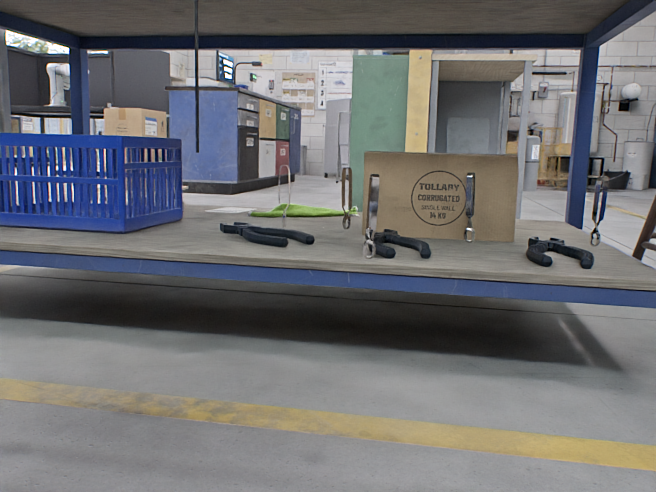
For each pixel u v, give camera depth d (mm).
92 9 1591
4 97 1923
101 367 1096
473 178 1343
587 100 1749
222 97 4953
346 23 1680
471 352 1234
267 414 921
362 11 1530
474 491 727
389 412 940
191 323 1382
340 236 1395
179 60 9050
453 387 1047
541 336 1356
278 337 1297
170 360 1141
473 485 740
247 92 5116
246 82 9240
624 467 792
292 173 7032
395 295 1703
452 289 1052
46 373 1060
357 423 899
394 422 906
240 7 1522
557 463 798
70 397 963
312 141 9195
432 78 3025
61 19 1732
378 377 1084
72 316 1412
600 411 965
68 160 1336
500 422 916
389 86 3079
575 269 1068
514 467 785
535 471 777
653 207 1731
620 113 8365
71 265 1179
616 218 4006
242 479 739
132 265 1155
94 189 1333
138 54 6354
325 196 5198
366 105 3114
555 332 1389
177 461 777
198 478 739
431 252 1207
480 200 1371
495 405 977
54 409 919
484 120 3663
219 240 1287
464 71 3384
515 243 1360
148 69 6591
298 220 1682
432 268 1050
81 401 949
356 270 1075
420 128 3041
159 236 1320
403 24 1673
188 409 931
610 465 797
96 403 943
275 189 5901
